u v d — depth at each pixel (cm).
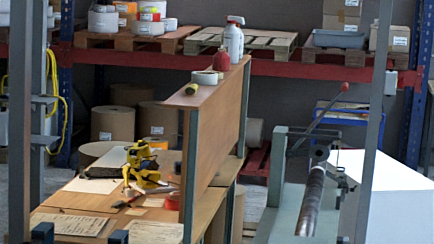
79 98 861.5
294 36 772.9
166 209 382.8
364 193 484.6
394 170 562.4
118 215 371.1
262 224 398.2
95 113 747.0
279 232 388.4
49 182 708.9
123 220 364.9
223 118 409.4
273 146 417.3
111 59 726.1
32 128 590.4
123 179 425.4
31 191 601.9
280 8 812.3
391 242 525.5
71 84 741.9
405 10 796.4
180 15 827.2
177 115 787.8
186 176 326.2
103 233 347.3
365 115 736.9
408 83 696.2
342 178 462.2
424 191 521.5
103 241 338.5
